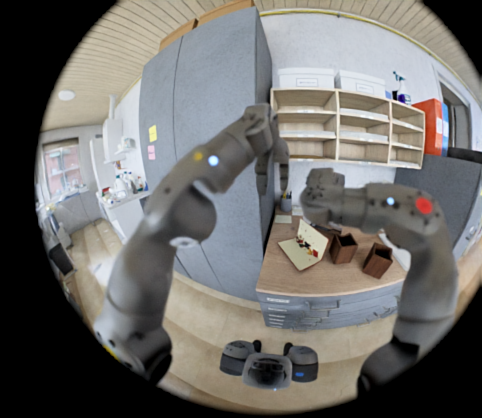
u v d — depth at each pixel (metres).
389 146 0.418
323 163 0.740
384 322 0.314
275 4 0.352
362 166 0.690
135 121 0.935
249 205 0.427
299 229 0.506
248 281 0.605
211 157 0.101
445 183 0.230
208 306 0.644
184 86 0.334
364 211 0.109
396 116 0.492
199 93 0.337
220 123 0.359
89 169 1.028
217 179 0.106
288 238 0.518
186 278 0.868
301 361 0.109
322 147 0.696
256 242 0.478
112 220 0.861
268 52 0.463
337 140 0.470
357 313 0.292
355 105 0.517
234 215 0.454
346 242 0.390
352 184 0.739
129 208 0.786
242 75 0.299
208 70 0.305
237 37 0.250
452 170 0.185
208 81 0.319
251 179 0.396
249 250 0.503
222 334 0.435
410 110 0.345
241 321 0.564
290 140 0.713
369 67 0.467
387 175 0.663
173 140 0.411
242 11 0.199
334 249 0.367
